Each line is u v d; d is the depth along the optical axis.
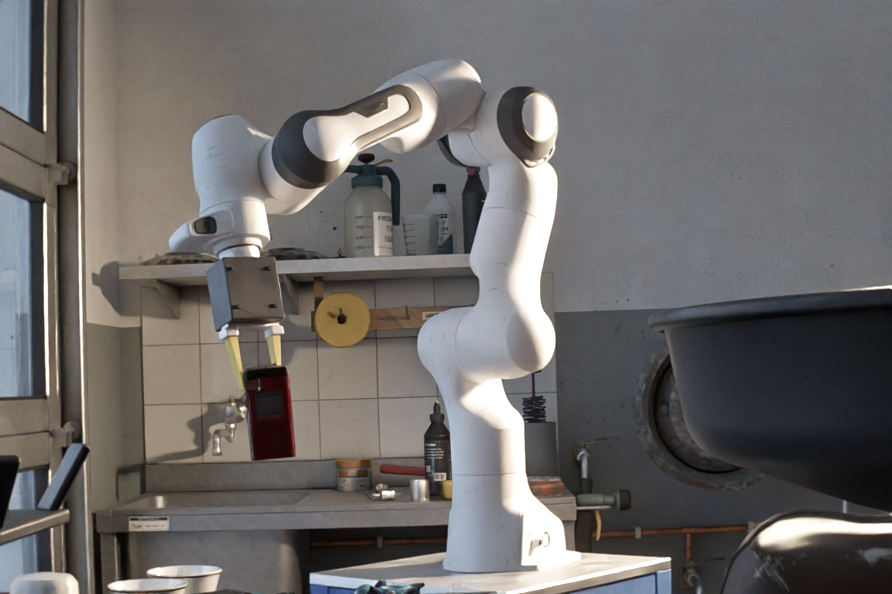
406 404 3.629
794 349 0.637
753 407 0.667
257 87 3.692
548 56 3.679
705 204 3.646
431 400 3.628
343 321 3.455
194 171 1.909
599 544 3.603
